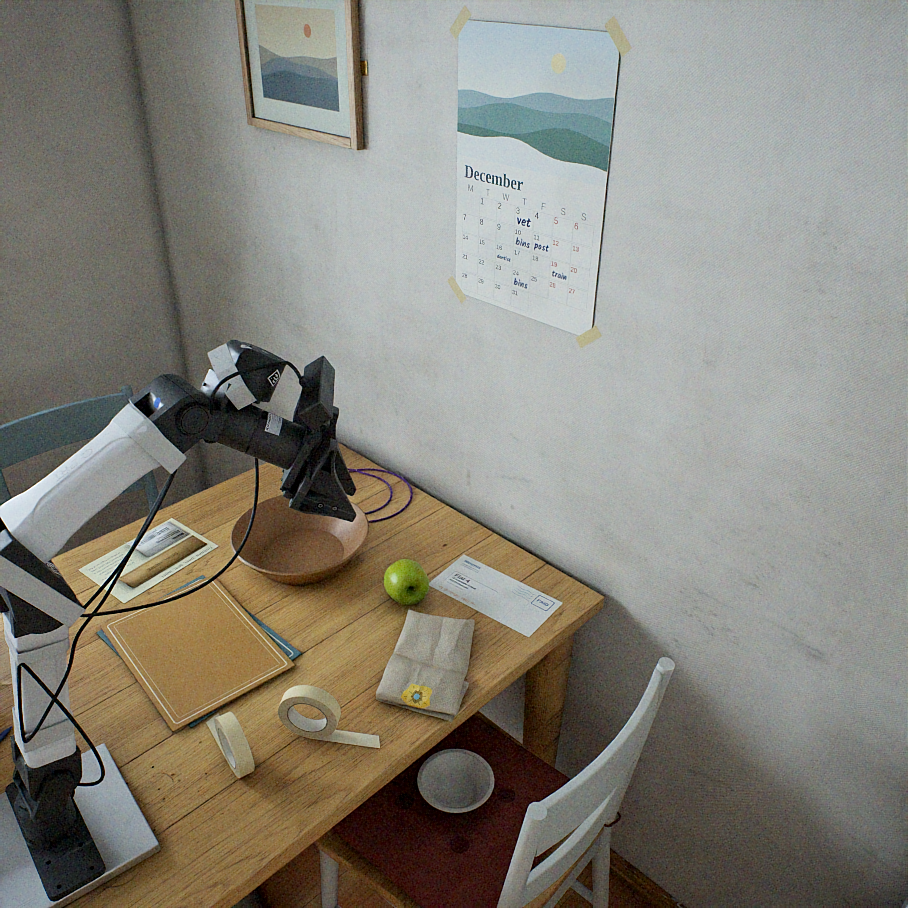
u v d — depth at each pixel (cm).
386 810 139.7
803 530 117.0
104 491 88.4
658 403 126.9
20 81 182.7
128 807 108.8
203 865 103.9
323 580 151.4
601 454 139.1
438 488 175.6
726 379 116.9
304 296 184.6
